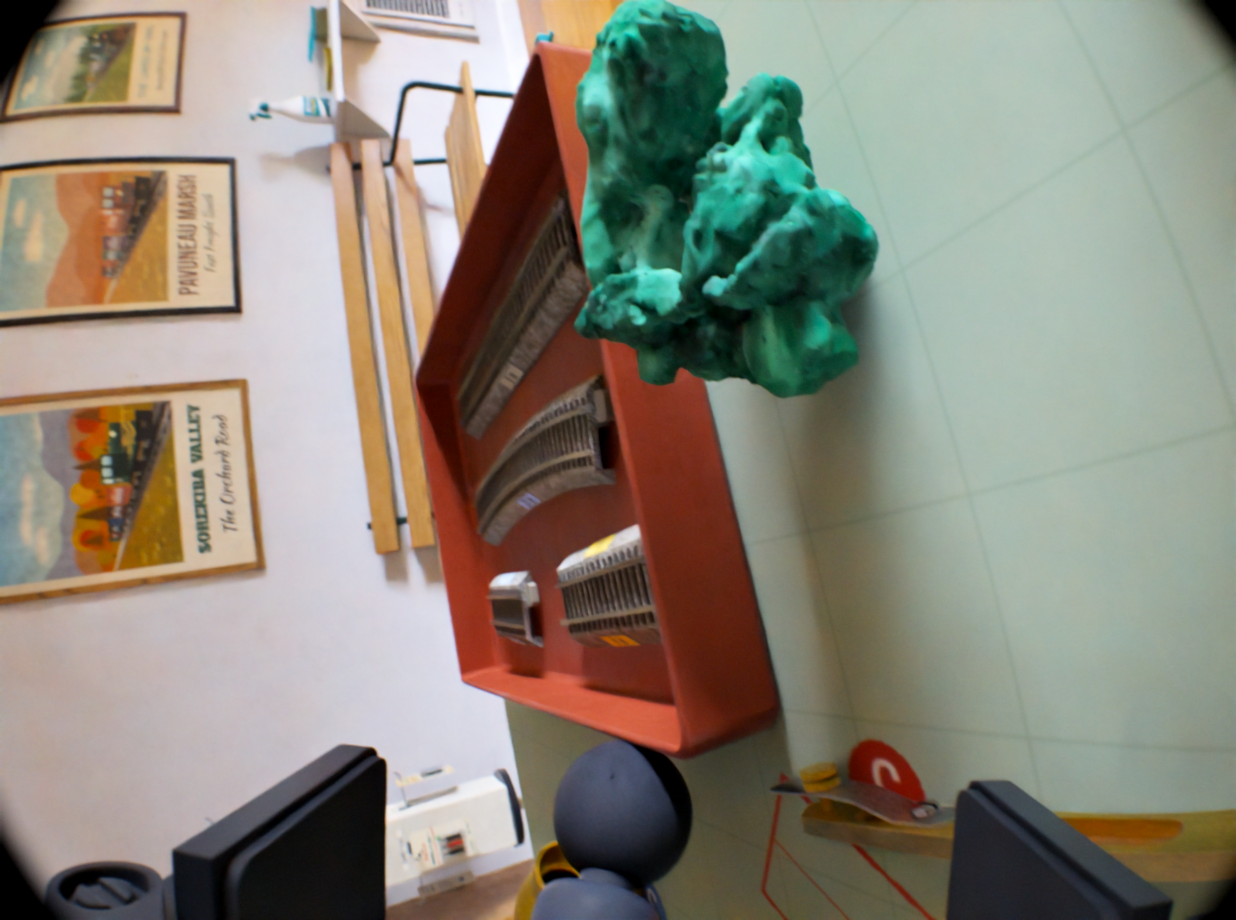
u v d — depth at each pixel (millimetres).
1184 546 92
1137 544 99
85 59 1791
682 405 197
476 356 409
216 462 1742
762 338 122
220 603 1670
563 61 211
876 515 150
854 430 153
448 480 496
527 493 346
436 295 2156
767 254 113
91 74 1793
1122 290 97
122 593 1568
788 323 121
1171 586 94
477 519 494
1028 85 105
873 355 146
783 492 179
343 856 80
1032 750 119
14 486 1495
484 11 2543
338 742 1713
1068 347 106
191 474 1706
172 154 1874
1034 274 110
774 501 182
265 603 1720
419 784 1775
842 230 115
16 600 1433
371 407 1908
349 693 1757
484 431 443
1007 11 105
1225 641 87
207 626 1642
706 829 237
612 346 191
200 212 1872
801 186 121
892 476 145
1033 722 118
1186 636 92
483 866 1790
